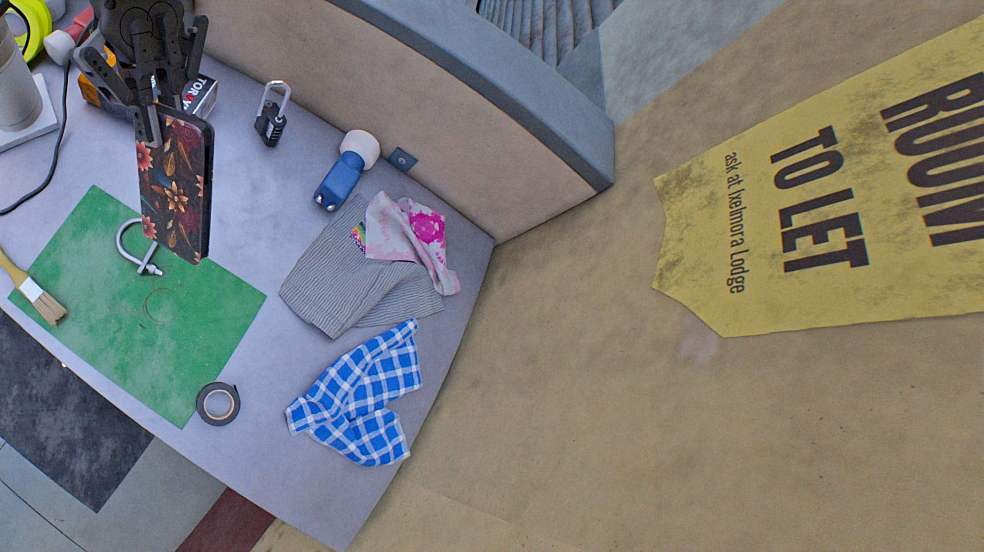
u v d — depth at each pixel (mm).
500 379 371
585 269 312
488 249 528
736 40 150
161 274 537
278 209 576
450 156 496
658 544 96
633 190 271
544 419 266
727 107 158
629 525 122
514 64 371
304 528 415
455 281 508
